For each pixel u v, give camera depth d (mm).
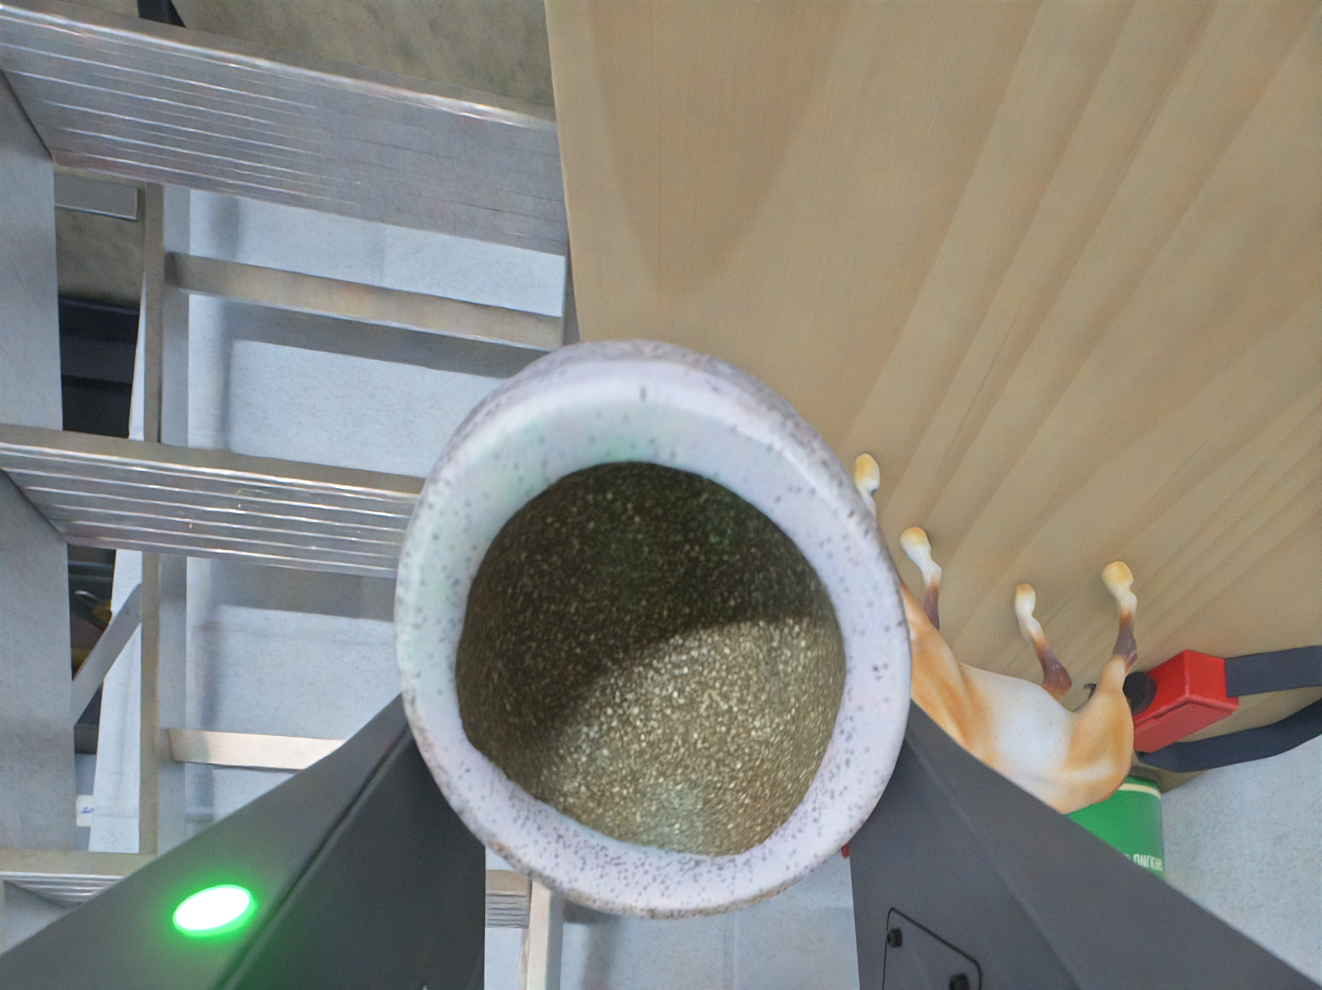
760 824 87
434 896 77
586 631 88
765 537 77
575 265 188
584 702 93
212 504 485
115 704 614
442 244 704
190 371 652
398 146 501
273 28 633
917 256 185
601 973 661
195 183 517
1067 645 365
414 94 478
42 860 454
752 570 82
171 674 583
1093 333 205
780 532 74
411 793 71
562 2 140
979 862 62
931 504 270
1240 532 284
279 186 520
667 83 152
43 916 485
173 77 468
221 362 657
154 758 564
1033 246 183
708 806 95
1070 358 212
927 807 73
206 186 520
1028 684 261
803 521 57
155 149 500
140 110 482
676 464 55
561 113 157
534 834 79
